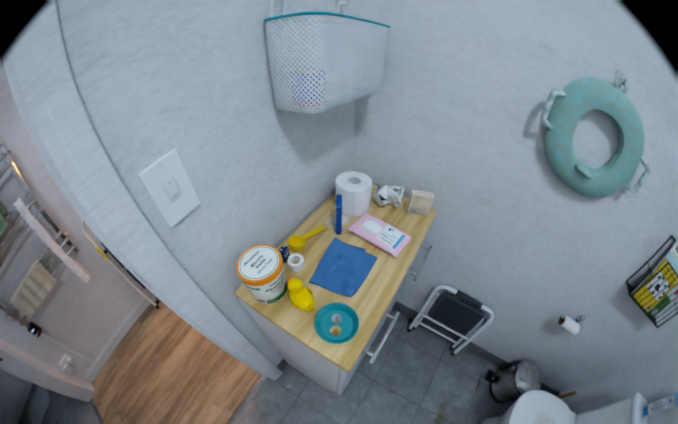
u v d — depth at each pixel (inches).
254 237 21.83
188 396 43.34
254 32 9.10
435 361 48.68
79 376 36.44
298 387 46.04
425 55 15.29
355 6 12.73
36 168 14.35
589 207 14.90
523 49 9.04
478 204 25.33
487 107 16.14
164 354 48.33
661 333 10.67
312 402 44.36
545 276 25.00
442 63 15.11
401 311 54.51
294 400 44.50
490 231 26.86
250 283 17.93
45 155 3.72
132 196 9.59
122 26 2.97
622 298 16.17
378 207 29.19
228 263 20.22
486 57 12.06
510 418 25.92
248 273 18.17
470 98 16.51
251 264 18.67
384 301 21.76
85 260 33.16
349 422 42.11
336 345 19.47
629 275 13.96
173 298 15.38
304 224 27.37
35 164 13.76
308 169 23.79
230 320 24.39
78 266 29.68
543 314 29.18
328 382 33.05
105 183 7.31
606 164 10.50
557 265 22.57
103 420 35.79
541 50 7.88
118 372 44.04
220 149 13.47
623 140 6.88
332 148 25.47
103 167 6.79
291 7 9.17
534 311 30.19
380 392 45.41
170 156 10.33
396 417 42.38
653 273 9.69
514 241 25.30
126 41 3.82
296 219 26.88
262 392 45.17
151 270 12.60
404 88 19.60
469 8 8.62
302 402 44.32
